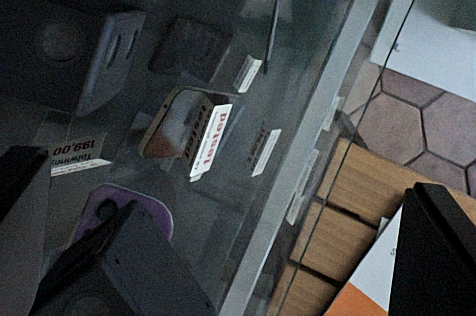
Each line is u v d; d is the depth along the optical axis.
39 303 0.369
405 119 1.423
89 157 0.440
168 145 0.574
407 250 0.127
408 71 1.409
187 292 0.439
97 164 0.459
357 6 0.478
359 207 0.961
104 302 0.368
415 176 0.962
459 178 1.425
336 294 0.963
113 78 0.416
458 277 0.103
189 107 0.573
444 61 1.409
